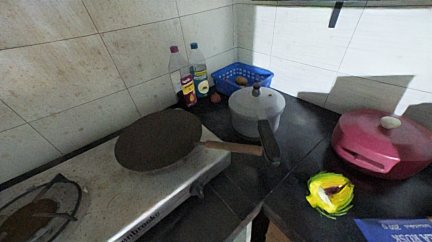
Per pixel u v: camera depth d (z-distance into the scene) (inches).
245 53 38.09
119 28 23.86
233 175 21.40
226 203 18.90
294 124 27.45
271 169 21.63
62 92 23.18
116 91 27.10
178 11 27.66
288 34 29.02
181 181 17.32
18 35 19.08
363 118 21.20
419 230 14.20
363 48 22.77
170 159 17.33
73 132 26.04
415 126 19.76
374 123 20.39
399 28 19.92
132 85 28.19
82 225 15.10
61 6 19.93
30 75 20.82
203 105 33.61
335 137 22.11
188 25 29.66
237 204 18.73
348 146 20.15
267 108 22.38
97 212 15.79
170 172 18.18
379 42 21.49
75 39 21.70
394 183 19.38
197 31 31.18
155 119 22.75
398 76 21.66
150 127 21.76
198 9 29.56
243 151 15.70
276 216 17.90
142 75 28.47
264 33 32.31
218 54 36.53
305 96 31.83
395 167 18.11
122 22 23.78
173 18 27.64
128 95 28.50
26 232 14.45
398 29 20.00
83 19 21.38
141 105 30.69
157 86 30.99
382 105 24.06
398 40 20.35
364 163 18.59
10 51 19.24
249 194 19.45
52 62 21.39
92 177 18.66
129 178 18.14
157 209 15.96
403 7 19.12
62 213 14.61
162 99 32.81
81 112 25.49
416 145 17.93
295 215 17.53
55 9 19.77
